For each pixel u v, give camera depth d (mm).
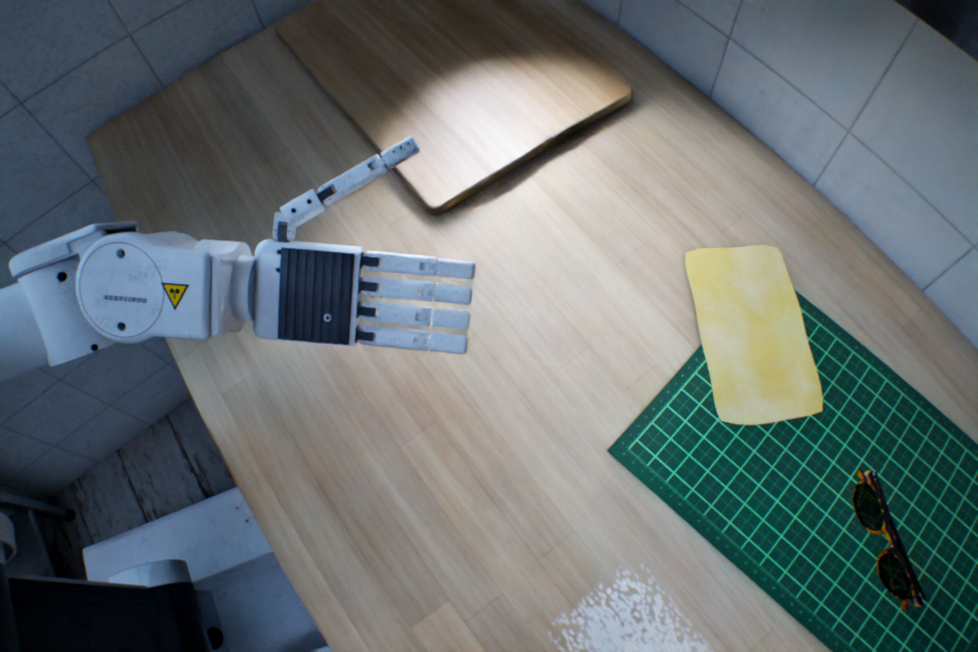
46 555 1234
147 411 1498
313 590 543
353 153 767
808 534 540
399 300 671
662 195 717
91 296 383
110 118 852
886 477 557
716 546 542
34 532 1247
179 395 1544
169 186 764
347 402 623
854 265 666
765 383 606
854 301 646
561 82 781
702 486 567
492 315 659
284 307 439
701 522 553
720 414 595
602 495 572
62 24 691
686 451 583
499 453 594
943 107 504
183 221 736
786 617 511
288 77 840
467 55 812
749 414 593
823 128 659
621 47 834
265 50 872
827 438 579
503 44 820
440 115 764
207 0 813
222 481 1485
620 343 638
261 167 766
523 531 561
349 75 808
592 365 629
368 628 527
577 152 750
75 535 1426
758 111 736
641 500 568
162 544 1056
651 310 653
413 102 777
